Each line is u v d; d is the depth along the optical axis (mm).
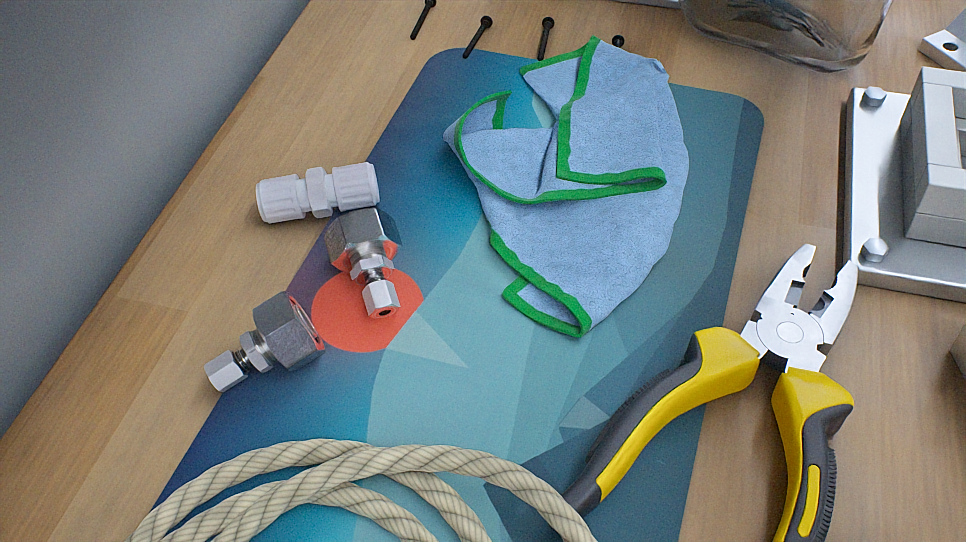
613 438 382
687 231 489
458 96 569
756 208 502
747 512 385
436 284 469
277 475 399
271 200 486
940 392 422
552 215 496
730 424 413
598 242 467
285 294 420
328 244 460
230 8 565
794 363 413
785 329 425
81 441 415
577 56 587
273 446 396
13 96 400
